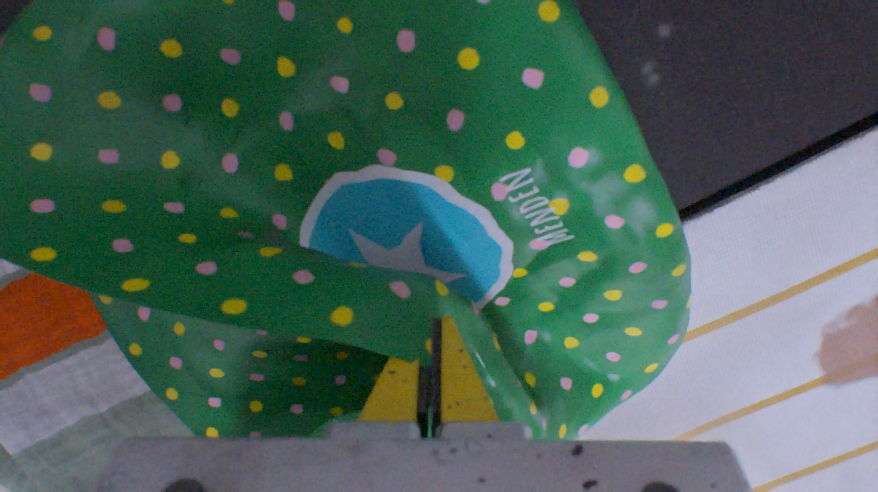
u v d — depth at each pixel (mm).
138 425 264
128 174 175
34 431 261
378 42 162
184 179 182
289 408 263
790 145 254
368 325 144
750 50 234
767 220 264
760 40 232
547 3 154
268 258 159
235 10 167
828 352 304
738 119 247
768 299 284
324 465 97
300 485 94
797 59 237
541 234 182
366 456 98
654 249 185
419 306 151
